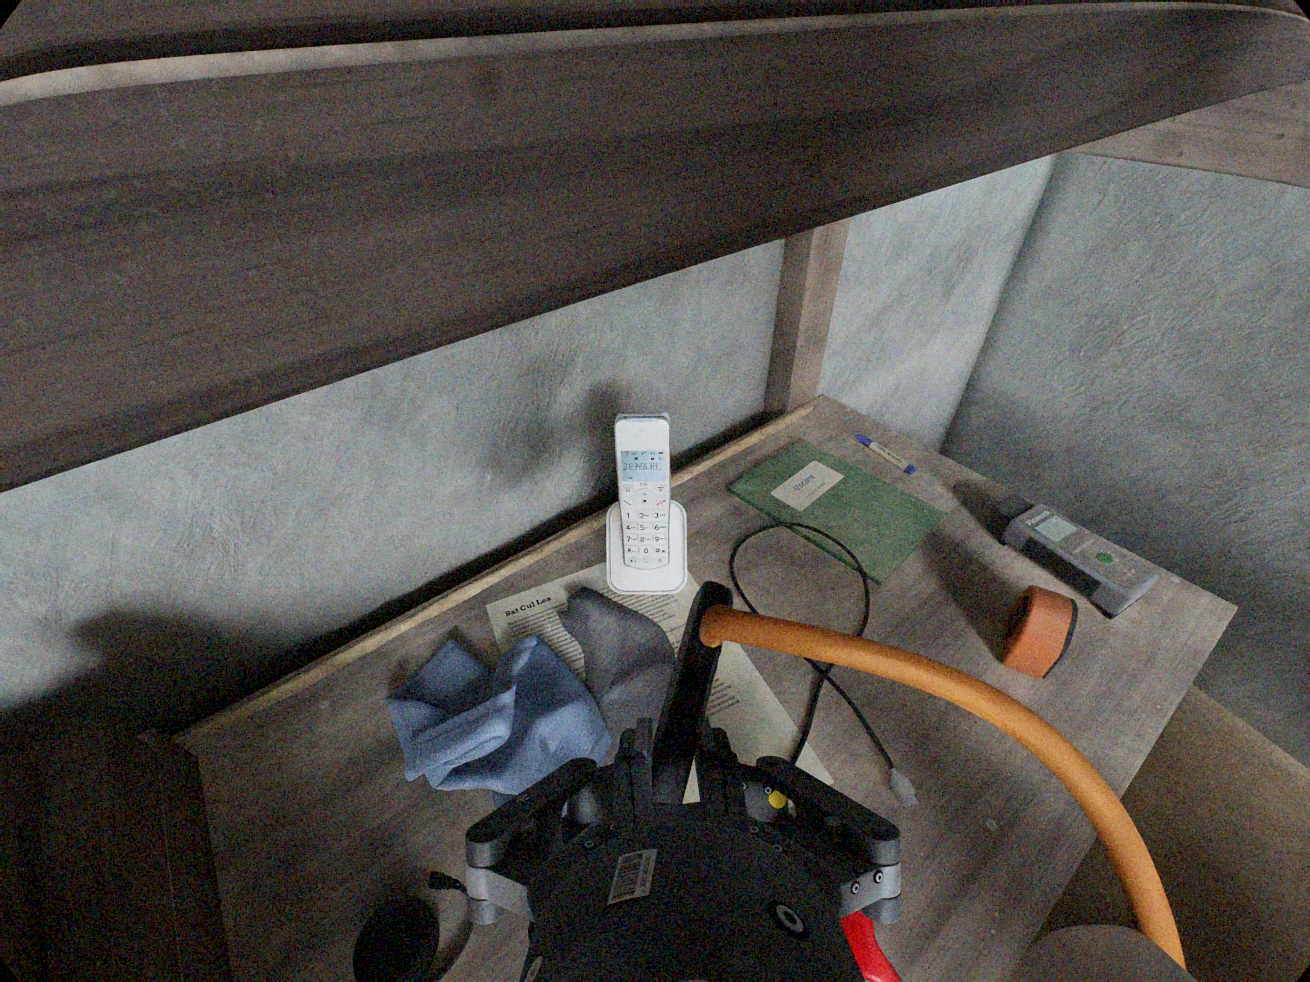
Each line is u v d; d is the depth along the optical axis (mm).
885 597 575
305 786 447
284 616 544
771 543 635
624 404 683
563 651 537
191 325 51
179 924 335
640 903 103
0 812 294
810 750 460
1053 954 82
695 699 238
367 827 424
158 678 497
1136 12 127
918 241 901
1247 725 1076
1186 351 973
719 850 117
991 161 122
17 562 388
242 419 431
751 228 89
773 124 80
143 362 50
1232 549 1009
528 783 415
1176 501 1062
